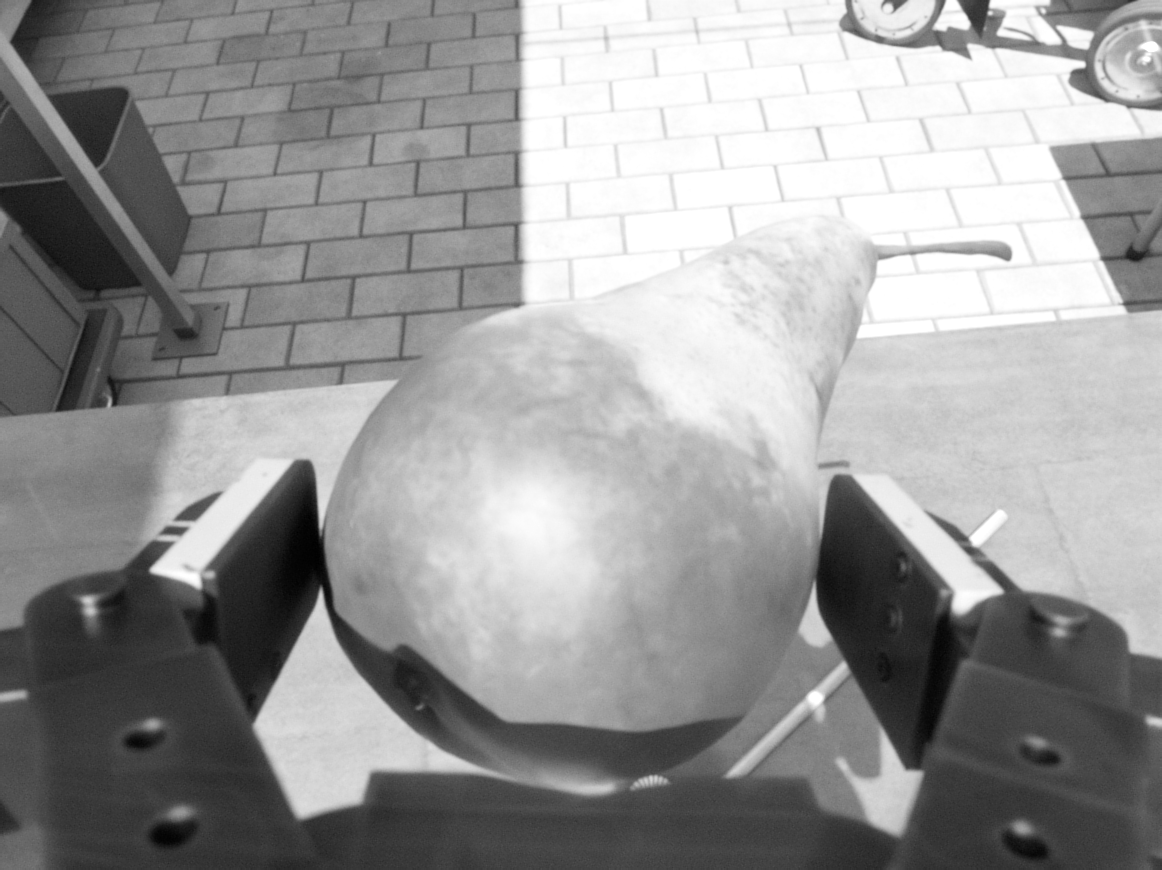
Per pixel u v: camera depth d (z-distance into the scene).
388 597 0.102
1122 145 1.626
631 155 1.722
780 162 1.679
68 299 1.355
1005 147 1.648
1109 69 1.644
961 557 0.095
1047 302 1.449
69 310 1.356
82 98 1.535
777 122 1.737
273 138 1.845
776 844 0.055
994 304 1.456
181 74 1.996
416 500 0.101
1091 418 0.396
